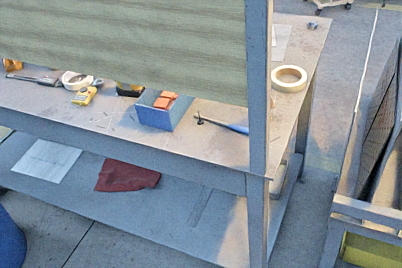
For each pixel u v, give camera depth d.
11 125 1.316
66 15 0.785
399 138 1.336
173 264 1.672
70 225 1.870
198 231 1.547
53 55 0.899
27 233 1.861
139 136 1.019
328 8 3.132
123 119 1.074
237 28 0.639
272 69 1.172
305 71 1.149
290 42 1.269
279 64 1.187
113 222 1.618
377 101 1.272
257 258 1.252
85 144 1.193
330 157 2.012
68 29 0.813
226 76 0.725
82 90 1.160
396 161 1.265
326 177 1.922
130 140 1.012
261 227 1.101
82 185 1.780
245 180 0.978
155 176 1.759
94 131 1.054
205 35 0.677
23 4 0.816
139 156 1.109
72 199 1.727
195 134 1.003
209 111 1.062
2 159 1.957
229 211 1.600
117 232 1.816
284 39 1.283
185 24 0.677
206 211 1.611
